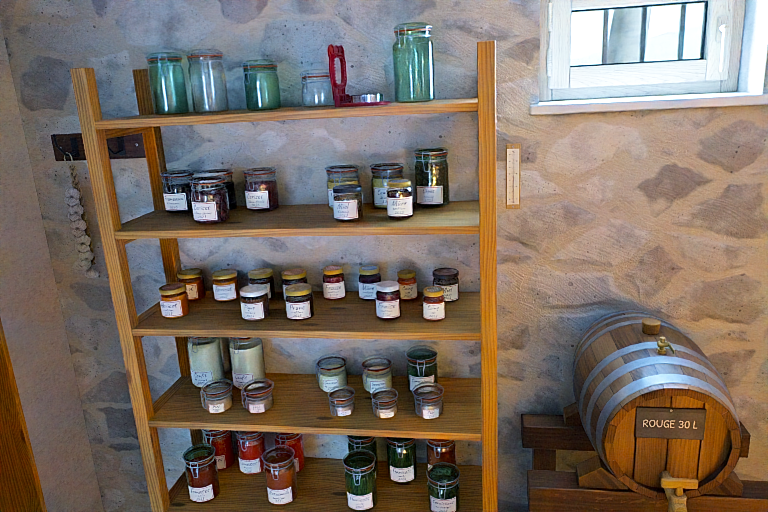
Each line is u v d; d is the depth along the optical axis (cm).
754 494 156.5
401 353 210.1
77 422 235.6
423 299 194.7
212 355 208.7
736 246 182.9
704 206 181.1
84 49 198.0
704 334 191.7
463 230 159.3
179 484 215.8
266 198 188.7
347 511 197.3
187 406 199.8
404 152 190.8
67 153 202.0
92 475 244.2
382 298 176.6
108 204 173.4
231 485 213.6
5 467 213.7
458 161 188.9
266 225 172.6
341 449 224.7
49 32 198.3
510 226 192.0
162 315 193.7
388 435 179.9
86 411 238.4
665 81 186.8
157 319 190.5
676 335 166.4
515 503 219.3
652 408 148.7
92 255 210.0
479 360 206.2
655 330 164.1
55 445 223.6
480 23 177.0
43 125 207.7
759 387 193.6
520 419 209.9
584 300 194.8
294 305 179.8
